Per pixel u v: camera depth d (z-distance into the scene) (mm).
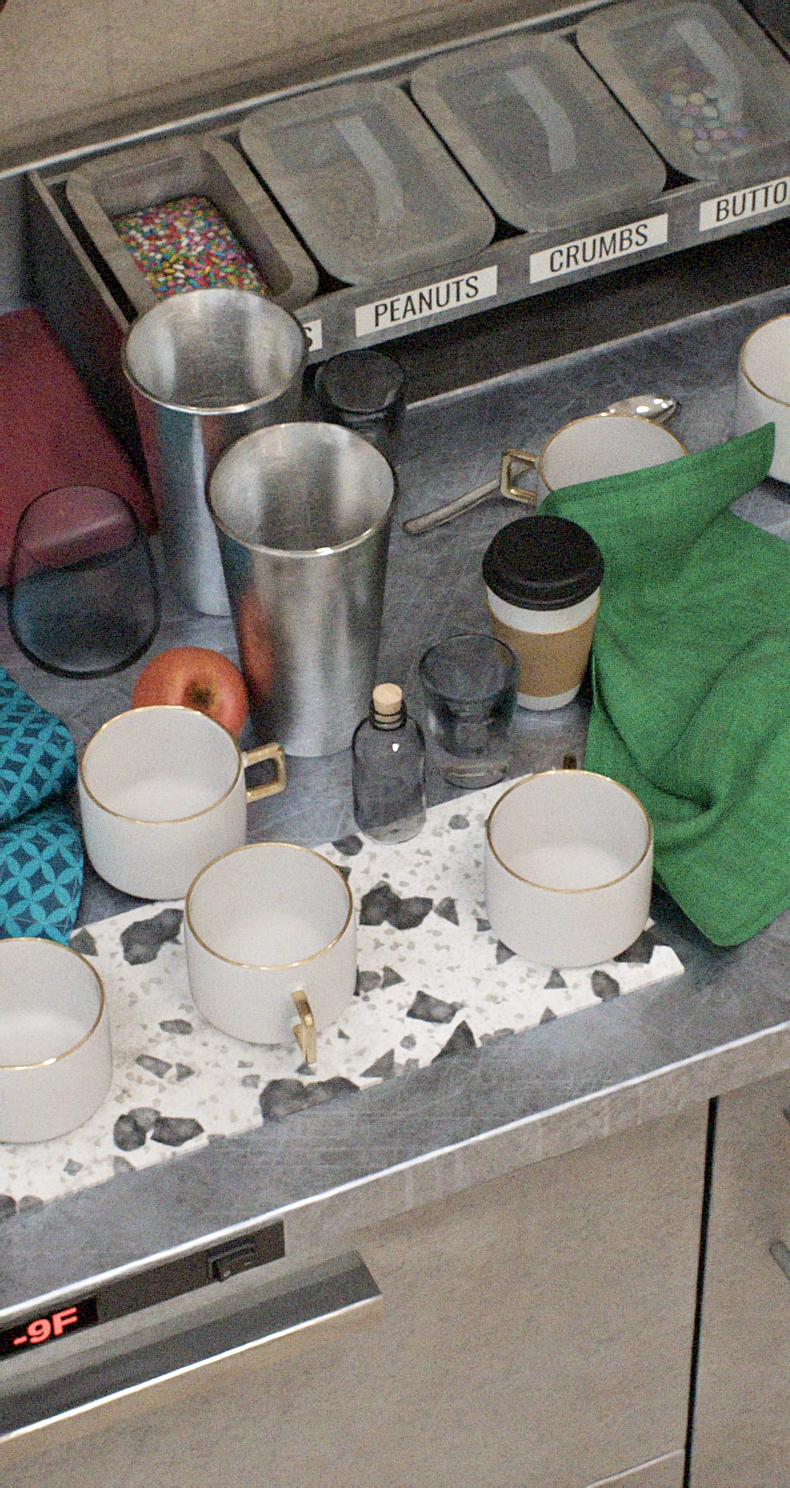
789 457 2440
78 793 2308
